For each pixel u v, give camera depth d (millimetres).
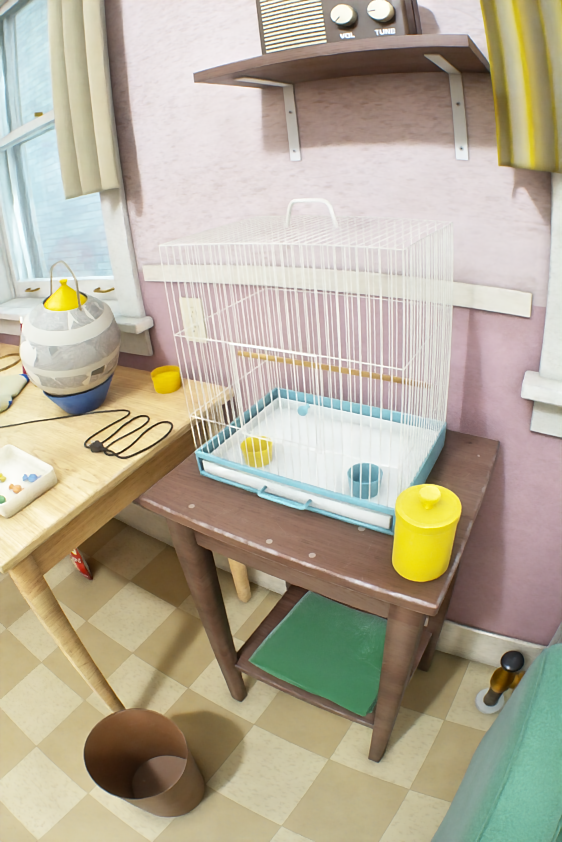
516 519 939
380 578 612
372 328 929
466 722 1028
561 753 448
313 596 1265
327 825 833
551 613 987
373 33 518
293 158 831
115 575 1655
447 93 623
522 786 425
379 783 920
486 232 716
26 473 920
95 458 953
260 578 1544
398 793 885
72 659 893
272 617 1221
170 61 839
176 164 976
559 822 362
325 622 1181
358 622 1160
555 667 579
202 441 1174
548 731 487
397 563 608
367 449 854
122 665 1310
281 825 845
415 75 632
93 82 834
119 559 1727
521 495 907
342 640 1125
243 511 762
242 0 686
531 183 629
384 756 989
